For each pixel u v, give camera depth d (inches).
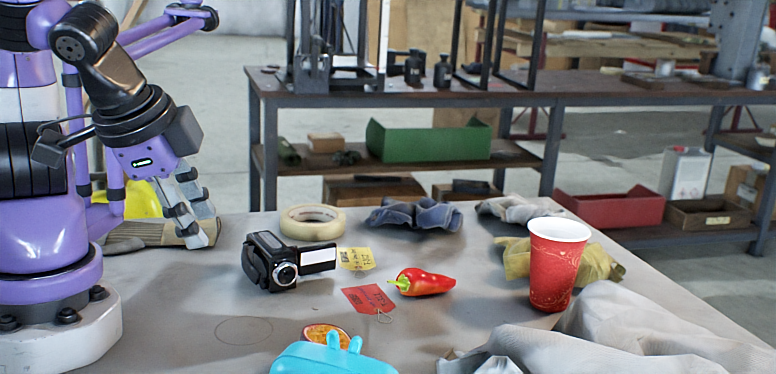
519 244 40.14
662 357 25.83
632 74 111.05
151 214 88.07
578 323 32.56
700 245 127.44
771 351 30.78
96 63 22.87
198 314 33.86
